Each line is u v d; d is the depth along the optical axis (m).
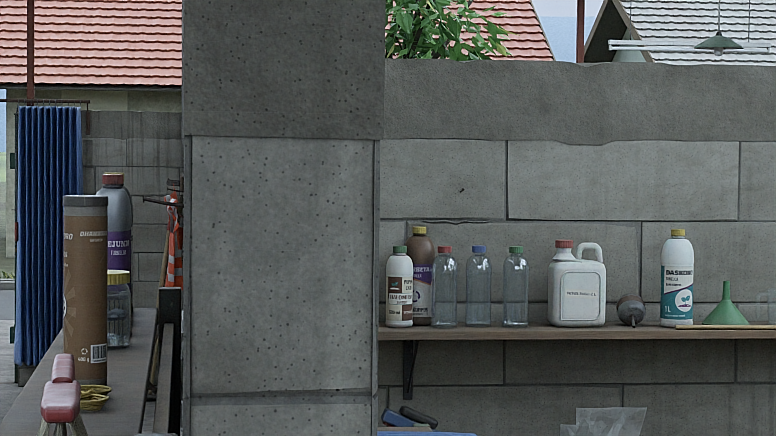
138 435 1.494
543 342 4.294
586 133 4.280
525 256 4.277
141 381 2.090
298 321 1.280
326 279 1.281
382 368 4.244
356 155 1.280
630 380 4.327
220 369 1.274
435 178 4.240
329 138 1.276
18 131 11.996
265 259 1.275
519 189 4.269
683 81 4.306
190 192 1.265
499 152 4.257
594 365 4.314
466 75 4.237
